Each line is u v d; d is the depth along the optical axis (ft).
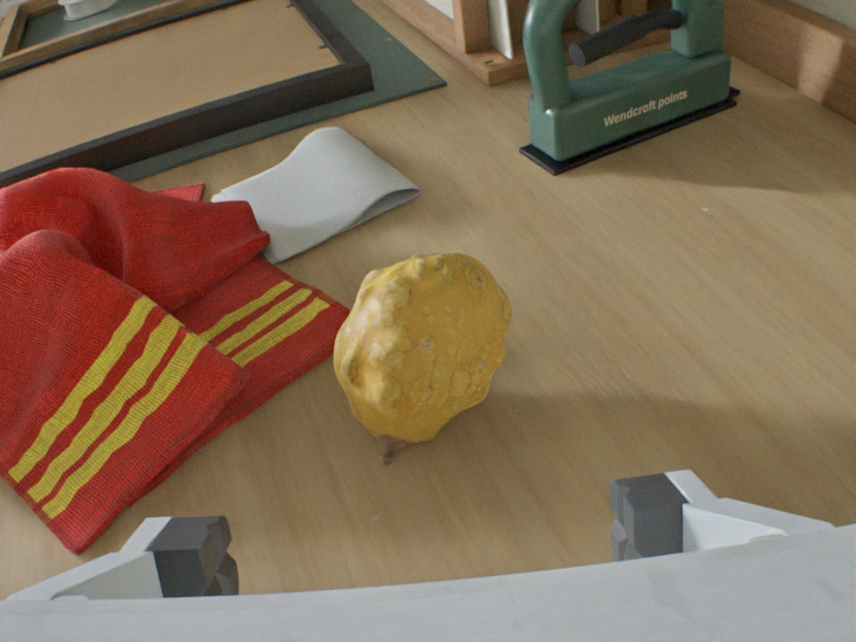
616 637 0.230
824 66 1.562
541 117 1.452
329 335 1.181
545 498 0.926
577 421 1.011
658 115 1.530
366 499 0.956
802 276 1.175
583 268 1.252
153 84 1.953
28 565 0.922
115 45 2.291
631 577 0.265
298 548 0.911
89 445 1.024
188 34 2.244
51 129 1.834
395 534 0.912
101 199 1.263
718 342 1.088
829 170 1.398
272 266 1.338
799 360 1.041
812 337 1.071
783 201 1.335
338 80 1.799
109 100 1.918
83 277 1.046
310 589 0.866
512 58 1.841
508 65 1.812
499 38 1.856
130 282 1.193
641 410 1.012
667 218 1.332
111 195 1.238
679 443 0.962
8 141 1.827
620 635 0.231
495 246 1.325
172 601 0.277
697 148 1.503
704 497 0.395
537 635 0.236
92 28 2.452
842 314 1.099
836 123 1.535
